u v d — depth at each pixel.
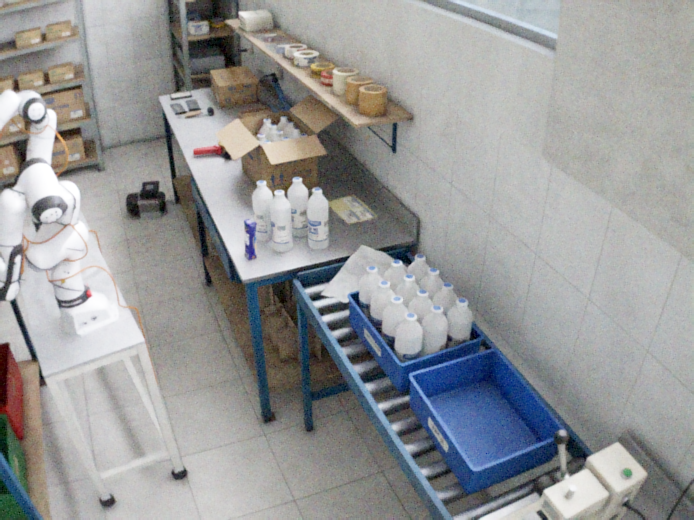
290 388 2.976
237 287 3.343
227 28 4.790
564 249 1.695
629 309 1.485
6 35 4.523
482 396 1.861
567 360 1.778
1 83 4.326
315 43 3.164
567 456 1.853
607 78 1.380
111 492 2.381
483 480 1.526
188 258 3.935
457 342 1.905
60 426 2.676
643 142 1.323
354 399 2.919
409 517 2.343
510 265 1.971
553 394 1.876
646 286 1.412
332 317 2.202
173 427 2.731
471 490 1.534
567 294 1.722
